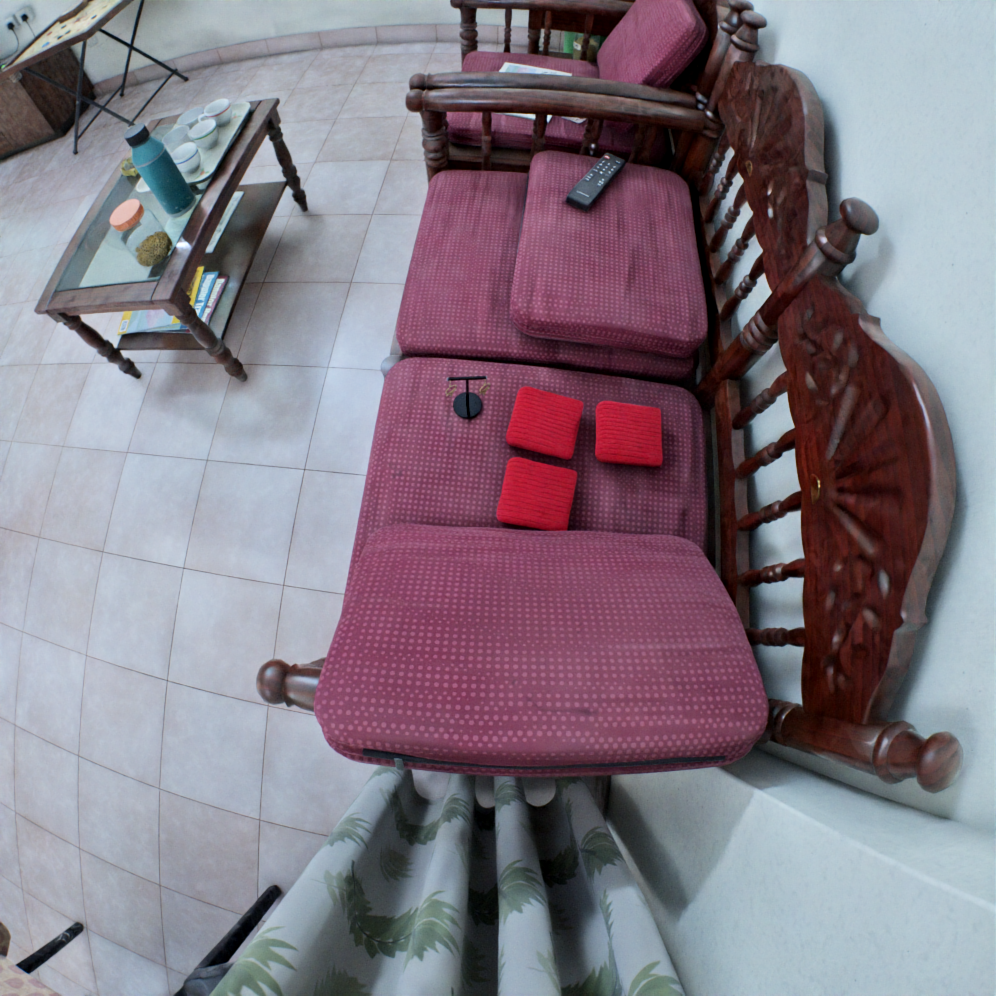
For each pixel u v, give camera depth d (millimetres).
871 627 360
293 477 1217
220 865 927
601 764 405
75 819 922
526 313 750
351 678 436
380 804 708
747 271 769
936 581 340
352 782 1011
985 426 294
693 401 795
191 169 955
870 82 376
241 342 1332
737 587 649
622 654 465
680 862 537
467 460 750
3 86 1271
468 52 1139
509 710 416
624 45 899
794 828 338
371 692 425
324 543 1171
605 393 789
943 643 318
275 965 271
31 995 366
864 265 455
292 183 1344
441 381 789
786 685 561
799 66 517
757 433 729
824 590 441
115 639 1082
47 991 404
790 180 513
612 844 580
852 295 441
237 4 1546
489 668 450
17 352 1342
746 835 409
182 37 1662
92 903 845
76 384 1297
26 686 1022
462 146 1051
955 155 283
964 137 265
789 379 543
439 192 918
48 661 1050
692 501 740
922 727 318
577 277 761
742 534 671
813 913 270
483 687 434
